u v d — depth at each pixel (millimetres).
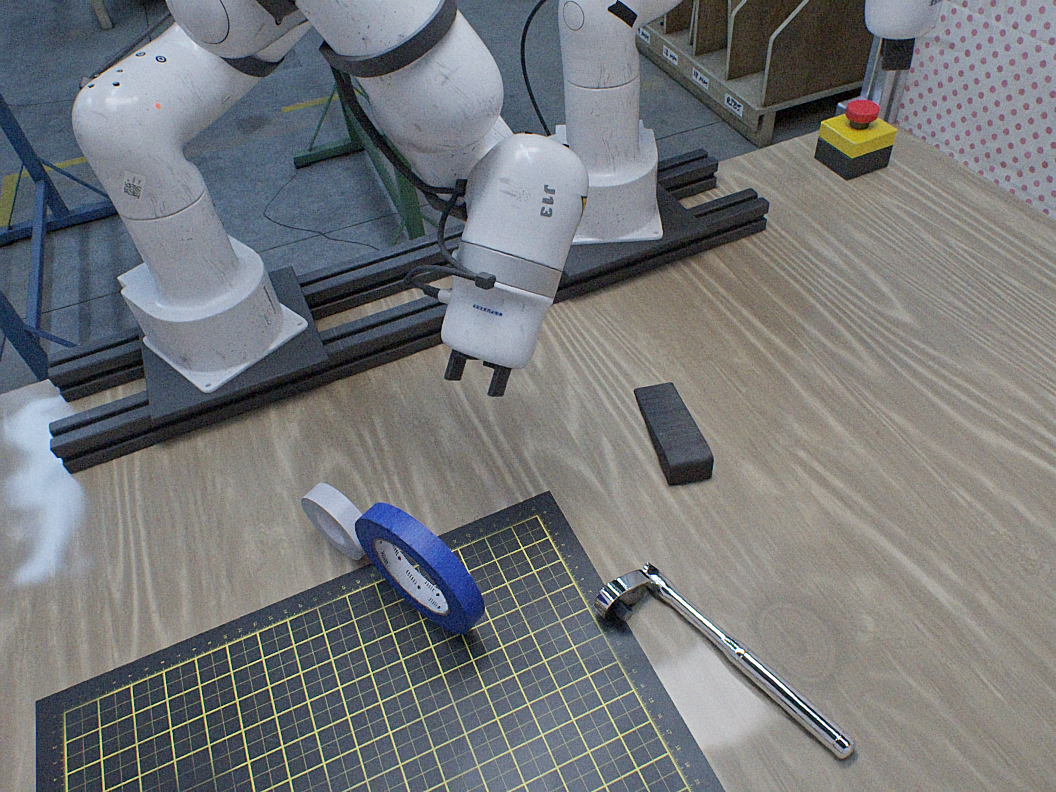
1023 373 796
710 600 652
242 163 2878
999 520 684
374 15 481
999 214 975
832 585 654
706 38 2854
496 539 705
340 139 2946
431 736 591
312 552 713
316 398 845
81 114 638
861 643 618
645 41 3127
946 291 887
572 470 754
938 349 827
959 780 547
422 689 616
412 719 601
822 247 956
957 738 566
